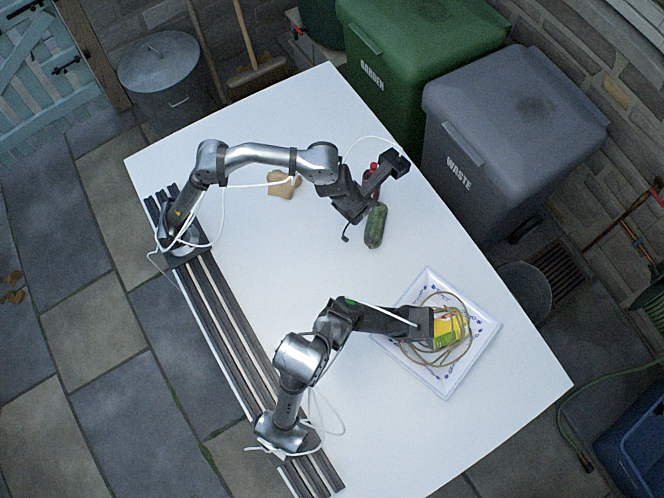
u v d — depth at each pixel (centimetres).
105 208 222.5
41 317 200.1
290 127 150.0
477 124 134.9
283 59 242.1
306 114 152.0
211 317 124.7
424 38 147.9
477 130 134.3
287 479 107.1
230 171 91.5
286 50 262.8
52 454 175.6
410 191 141.0
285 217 137.5
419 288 124.8
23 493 167.4
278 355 73.7
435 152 163.8
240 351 119.9
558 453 178.1
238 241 134.5
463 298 123.2
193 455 178.8
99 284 207.0
